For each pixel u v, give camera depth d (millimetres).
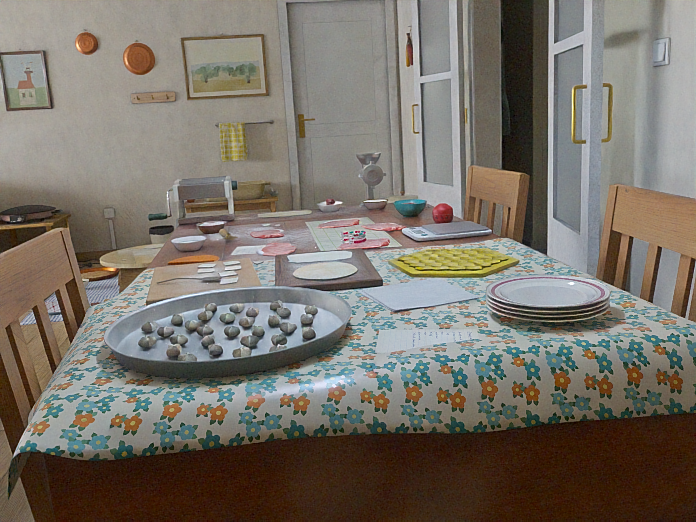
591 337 909
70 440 751
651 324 955
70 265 1242
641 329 935
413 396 825
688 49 1970
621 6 2298
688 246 1122
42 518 968
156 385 849
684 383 874
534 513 901
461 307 1111
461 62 3830
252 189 5419
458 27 3784
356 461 847
